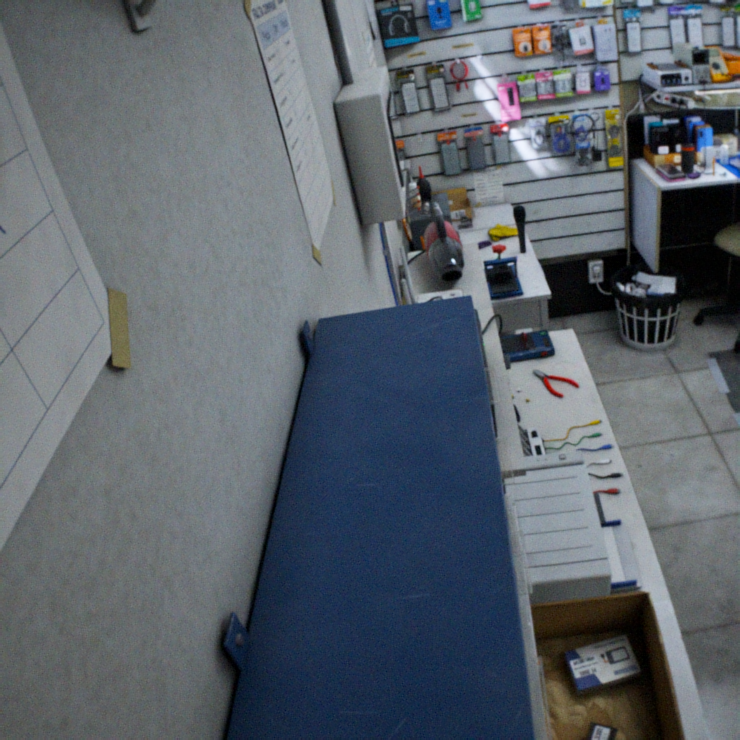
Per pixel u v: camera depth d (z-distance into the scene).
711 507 2.155
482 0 2.457
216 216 0.431
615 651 0.849
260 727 0.313
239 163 0.494
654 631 0.795
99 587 0.239
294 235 0.644
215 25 0.466
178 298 0.356
